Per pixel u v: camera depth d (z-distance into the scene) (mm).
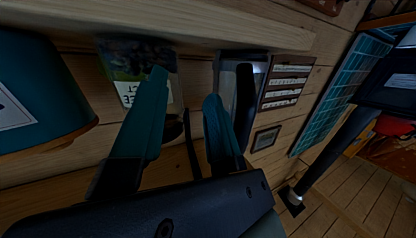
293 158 1105
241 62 129
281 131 682
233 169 69
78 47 174
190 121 352
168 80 105
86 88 211
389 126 560
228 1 244
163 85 66
